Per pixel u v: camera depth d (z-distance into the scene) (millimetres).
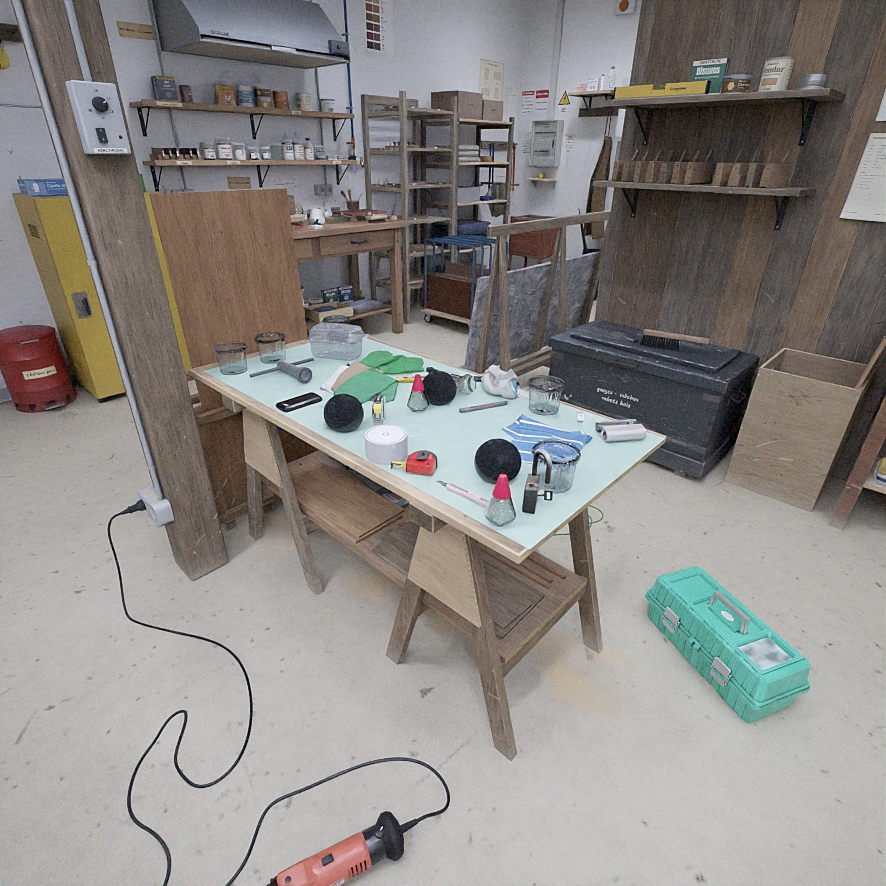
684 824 1187
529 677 1516
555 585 1464
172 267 1723
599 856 1131
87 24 1162
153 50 3096
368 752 1322
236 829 1170
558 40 4912
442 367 1721
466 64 4767
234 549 1991
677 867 1115
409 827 1135
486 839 1157
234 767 1287
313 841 1151
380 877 1095
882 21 1886
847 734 1375
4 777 1262
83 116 1174
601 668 1545
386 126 4386
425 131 4614
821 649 1612
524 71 5270
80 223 1293
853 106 2010
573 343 2608
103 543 2014
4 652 1575
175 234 1702
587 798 1233
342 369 1633
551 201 5539
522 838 1159
